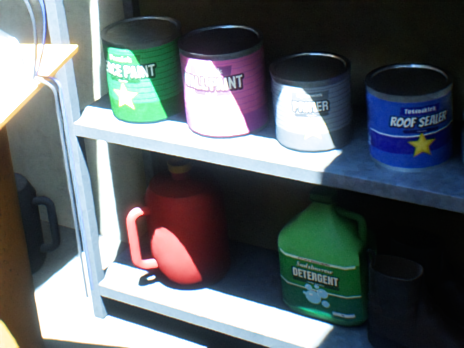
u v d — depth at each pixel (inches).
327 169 75.79
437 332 77.26
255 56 81.42
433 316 77.65
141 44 84.59
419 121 72.56
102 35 87.56
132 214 90.06
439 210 84.94
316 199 83.26
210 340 90.57
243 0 89.25
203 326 88.14
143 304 91.58
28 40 106.20
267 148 80.14
